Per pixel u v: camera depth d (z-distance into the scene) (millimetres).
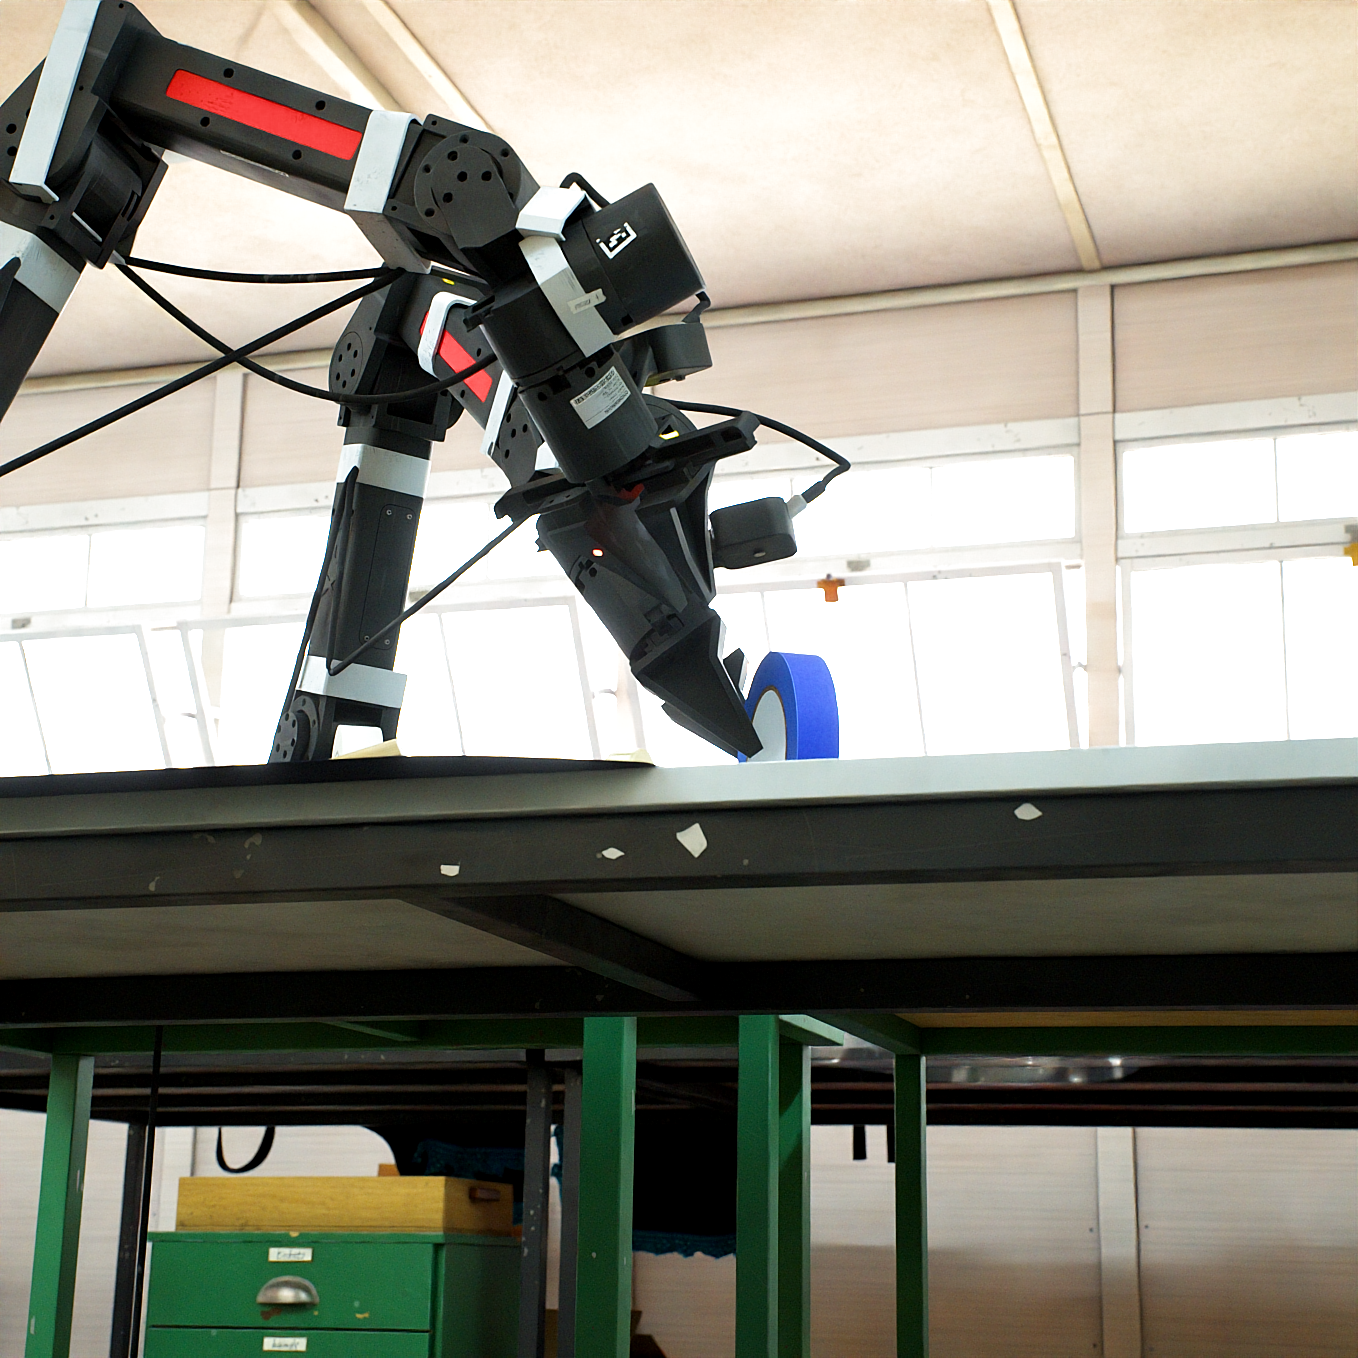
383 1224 3820
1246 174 5590
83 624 6763
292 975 1745
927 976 1607
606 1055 1782
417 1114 5289
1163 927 1449
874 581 5792
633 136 5446
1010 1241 5637
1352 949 1520
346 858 1162
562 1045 2349
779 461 6248
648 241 1253
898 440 6163
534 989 1687
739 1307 1719
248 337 6659
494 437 1559
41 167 1340
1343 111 5295
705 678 1425
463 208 1276
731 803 1101
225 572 6659
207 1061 3851
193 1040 2467
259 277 1389
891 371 6224
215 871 1181
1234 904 1357
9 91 5318
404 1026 2352
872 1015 2072
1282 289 5965
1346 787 1030
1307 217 5808
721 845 1107
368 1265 3759
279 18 4878
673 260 1256
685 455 1296
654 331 1341
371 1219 3828
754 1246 1726
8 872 1216
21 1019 1802
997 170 5582
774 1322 1724
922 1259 2209
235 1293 3814
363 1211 3835
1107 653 5869
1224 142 5437
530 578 6399
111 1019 1780
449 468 6544
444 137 1304
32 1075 4502
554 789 1125
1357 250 5912
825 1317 5724
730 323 6376
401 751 1304
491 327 1273
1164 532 5915
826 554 6164
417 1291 3726
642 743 6090
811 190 5697
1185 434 5947
